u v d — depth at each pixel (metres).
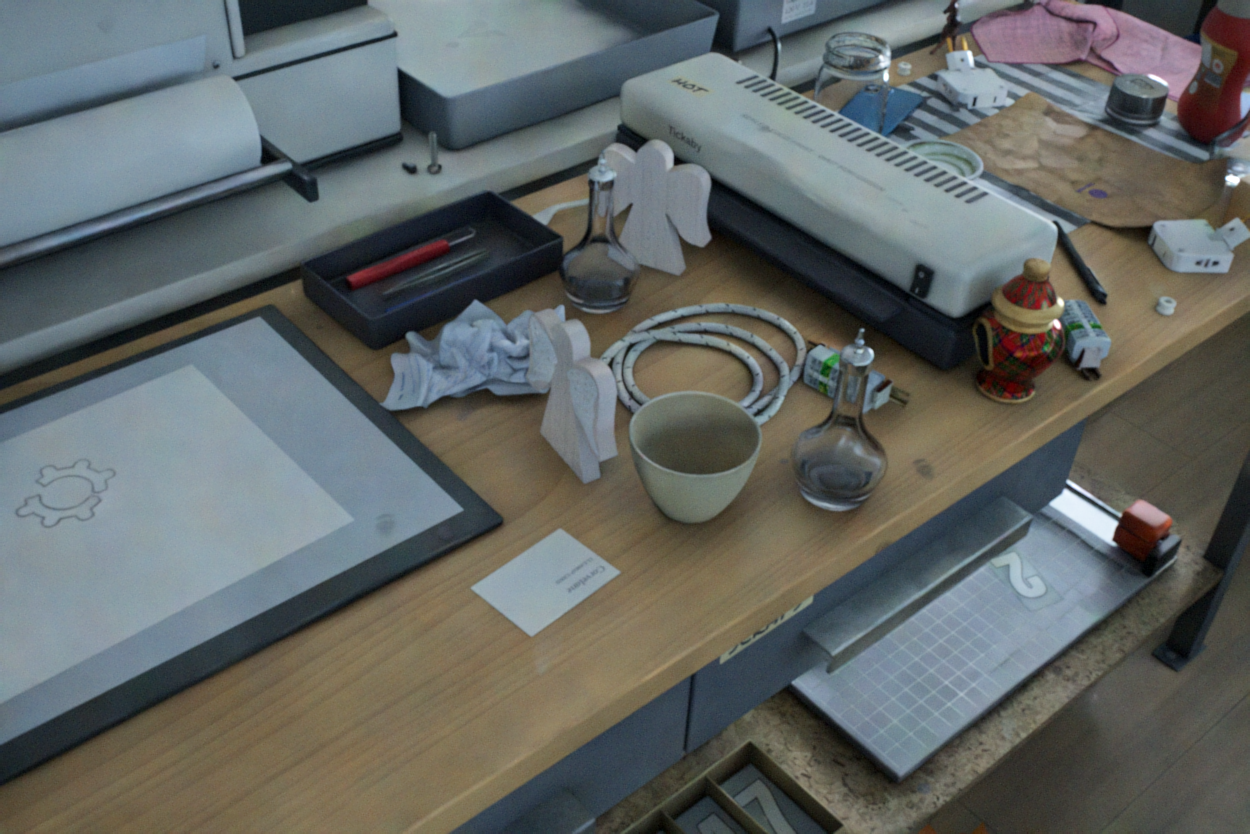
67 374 1.146
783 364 1.176
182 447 1.065
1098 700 2.040
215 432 1.081
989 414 1.153
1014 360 1.122
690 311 1.246
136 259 1.288
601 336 1.220
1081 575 1.937
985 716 1.756
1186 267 1.340
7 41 1.147
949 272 1.140
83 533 0.987
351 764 0.849
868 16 1.820
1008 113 1.599
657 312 1.253
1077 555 1.969
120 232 1.308
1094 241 1.383
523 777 0.872
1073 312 1.223
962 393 1.174
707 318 1.249
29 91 1.180
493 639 0.935
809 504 1.055
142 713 0.874
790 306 1.269
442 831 0.840
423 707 0.886
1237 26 1.467
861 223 1.198
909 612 1.120
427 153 1.474
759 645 1.045
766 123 1.325
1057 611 1.880
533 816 0.936
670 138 1.358
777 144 1.292
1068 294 1.304
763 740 1.712
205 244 1.314
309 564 0.972
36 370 1.232
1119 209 1.433
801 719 1.741
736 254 1.337
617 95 1.596
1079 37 1.763
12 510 1.003
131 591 0.944
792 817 1.600
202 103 1.189
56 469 1.039
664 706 0.992
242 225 1.344
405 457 1.067
